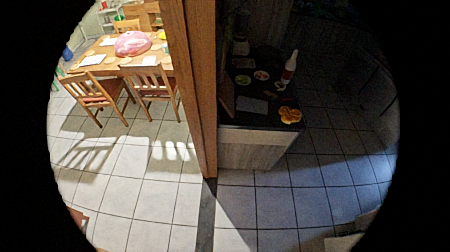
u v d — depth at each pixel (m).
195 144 1.055
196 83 0.630
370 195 1.511
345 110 2.279
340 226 1.347
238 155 1.354
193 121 0.822
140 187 1.542
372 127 2.059
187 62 0.540
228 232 1.339
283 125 1.004
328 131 2.030
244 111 1.065
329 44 3.050
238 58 1.416
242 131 1.045
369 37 2.708
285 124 1.009
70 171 1.574
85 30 3.410
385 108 1.780
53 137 1.823
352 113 2.248
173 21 0.427
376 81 1.801
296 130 1.008
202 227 1.357
